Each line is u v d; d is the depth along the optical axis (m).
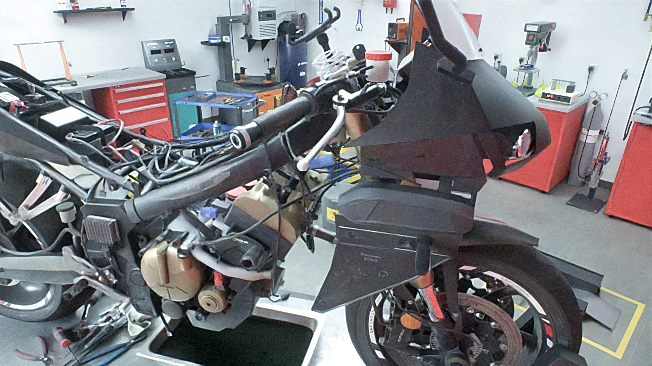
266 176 0.927
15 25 4.117
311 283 2.826
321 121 0.930
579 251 3.188
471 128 0.760
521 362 1.123
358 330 1.161
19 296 1.504
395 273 0.896
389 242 0.868
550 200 3.930
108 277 1.159
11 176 1.277
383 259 0.889
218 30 5.456
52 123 1.152
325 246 3.220
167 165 1.102
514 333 1.026
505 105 0.789
